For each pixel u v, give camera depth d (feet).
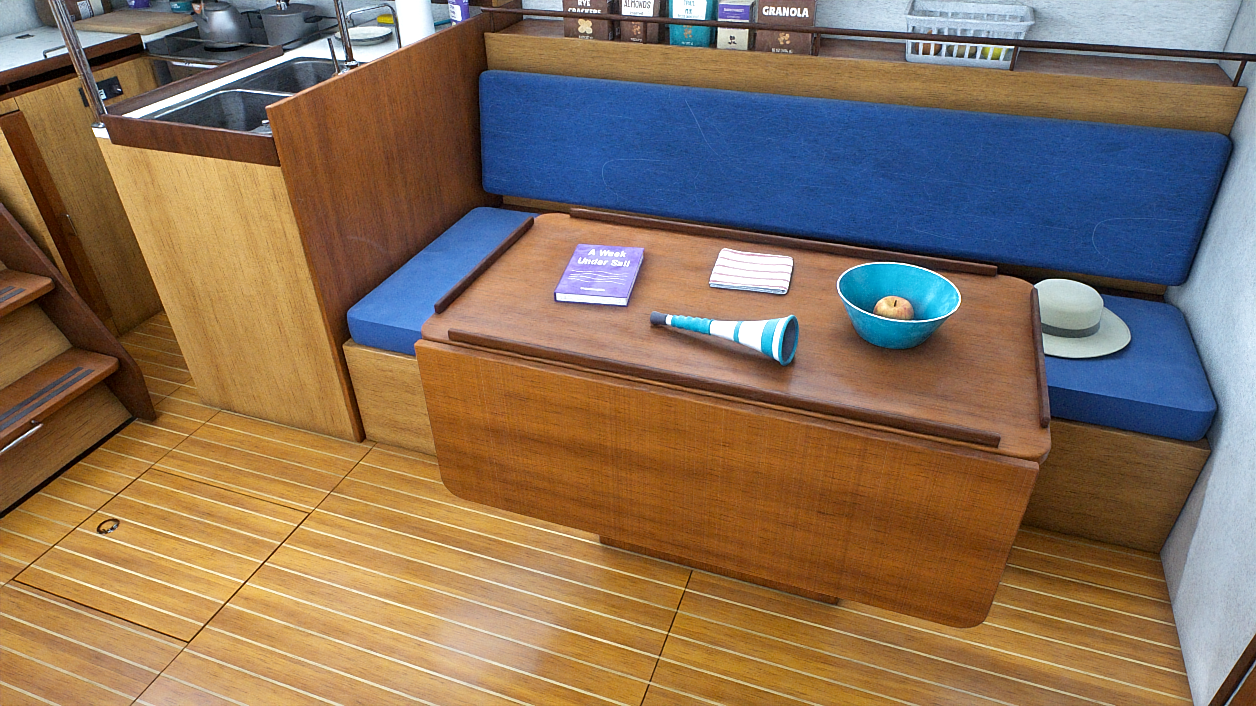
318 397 7.735
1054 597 6.263
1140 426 6.084
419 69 7.703
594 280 5.524
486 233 8.450
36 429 6.951
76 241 8.790
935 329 4.802
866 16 8.187
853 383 4.632
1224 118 6.747
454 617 6.199
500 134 8.717
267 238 6.806
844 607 6.217
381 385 7.429
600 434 4.936
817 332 5.077
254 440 7.966
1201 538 5.883
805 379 4.671
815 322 5.174
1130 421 6.089
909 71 7.375
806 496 4.642
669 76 8.158
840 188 7.739
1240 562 5.239
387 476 7.509
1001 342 4.952
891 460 4.303
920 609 4.816
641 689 5.673
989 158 7.205
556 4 9.206
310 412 7.906
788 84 7.803
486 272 5.794
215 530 6.984
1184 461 6.080
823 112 7.526
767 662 5.832
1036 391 4.543
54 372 7.584
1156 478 6.233
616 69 8.307
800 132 7.664
